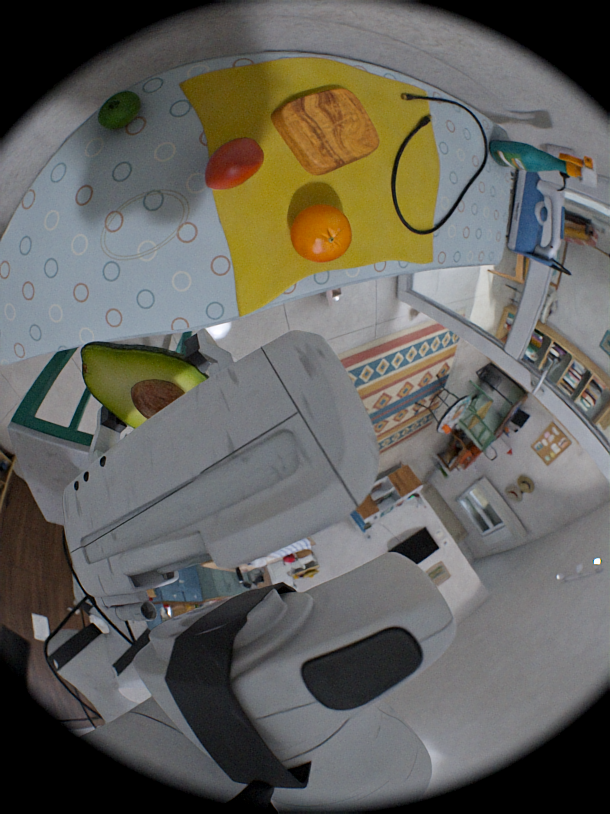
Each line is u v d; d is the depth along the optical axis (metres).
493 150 0.170
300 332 0.092
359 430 0.066
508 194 0.259
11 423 0.144
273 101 0.102
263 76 0.070
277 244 0.236
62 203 0.076
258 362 0.089
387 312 1.465
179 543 0.059
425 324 1.689
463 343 2.126
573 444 1.721
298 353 0.087
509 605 1.416
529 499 2.611
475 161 0.199
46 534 0.835
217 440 0.078
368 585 0.064
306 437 0.073
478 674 0.674
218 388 0.087
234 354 1.222
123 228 0.142
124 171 0.099
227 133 0.119
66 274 0.131
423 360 1.993
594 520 1.174
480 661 0.835
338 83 0.092
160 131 0.085
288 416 0.078
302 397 0.079
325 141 0.145
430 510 3.222
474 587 2.192
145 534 0.069
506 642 0.845
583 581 0.654
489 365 2.780
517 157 0.142
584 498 1.523
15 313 0.102
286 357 0.087
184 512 0.071
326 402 0.074
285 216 0.215
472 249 0.342
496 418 2.903
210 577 2.553
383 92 0.105
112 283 0.173
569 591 0.732
